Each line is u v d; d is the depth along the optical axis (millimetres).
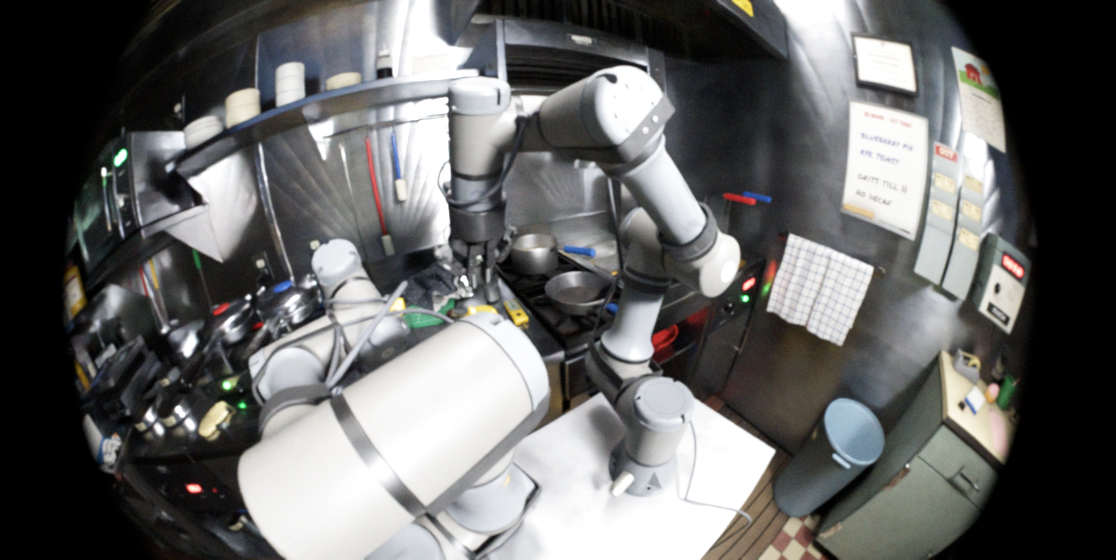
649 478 388
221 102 413
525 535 351
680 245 273
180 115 297
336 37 568
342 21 548
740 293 1028
